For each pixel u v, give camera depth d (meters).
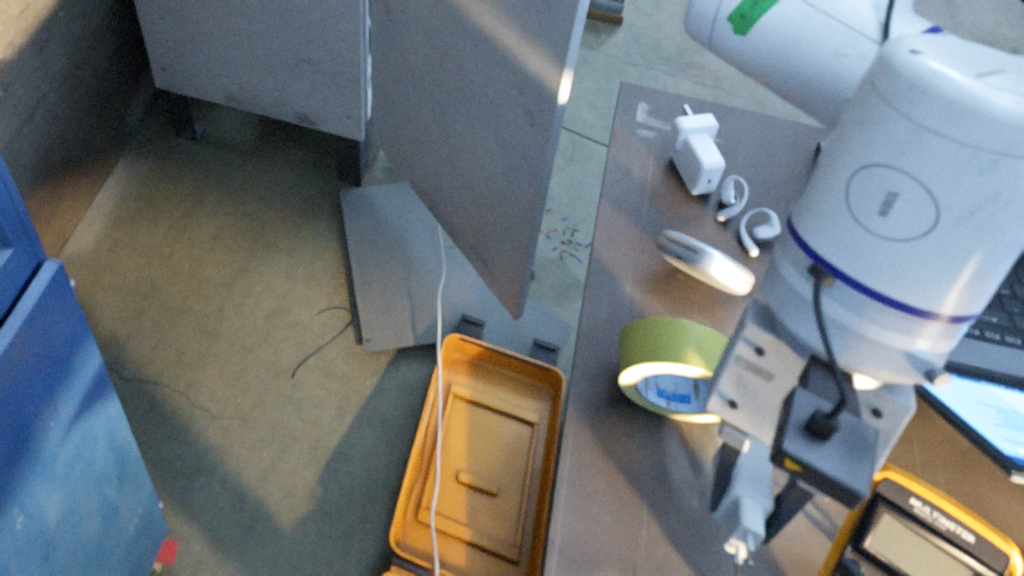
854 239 0.583
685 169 1.212
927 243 0.561
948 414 0.888
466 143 1.661
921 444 1.010
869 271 0.580
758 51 0.731
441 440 1.783
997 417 0.905
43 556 1.201
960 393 0.952
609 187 1.221
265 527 1.754
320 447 1.842
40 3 1.853
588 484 0.980
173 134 2.380
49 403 1.115
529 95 1.398
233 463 1.829
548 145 1.408
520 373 1.906
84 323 1.151
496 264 1.755
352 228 2.142
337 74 1.960
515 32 1.362
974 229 0.552
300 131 2.372
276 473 1.814
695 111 1.305
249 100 2.134
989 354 1.052
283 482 1.803
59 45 1.952
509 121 1.486
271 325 2.013
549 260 2.102
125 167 2.313
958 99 0.537
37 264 1.068
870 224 0.575
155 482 1.813
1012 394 0.981
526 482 1.730
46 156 2.005
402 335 1.964
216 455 1.840
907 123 0.556
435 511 1.688
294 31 1.912
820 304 0.565
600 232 1.175
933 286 0.569
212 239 2.162
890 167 0.564
